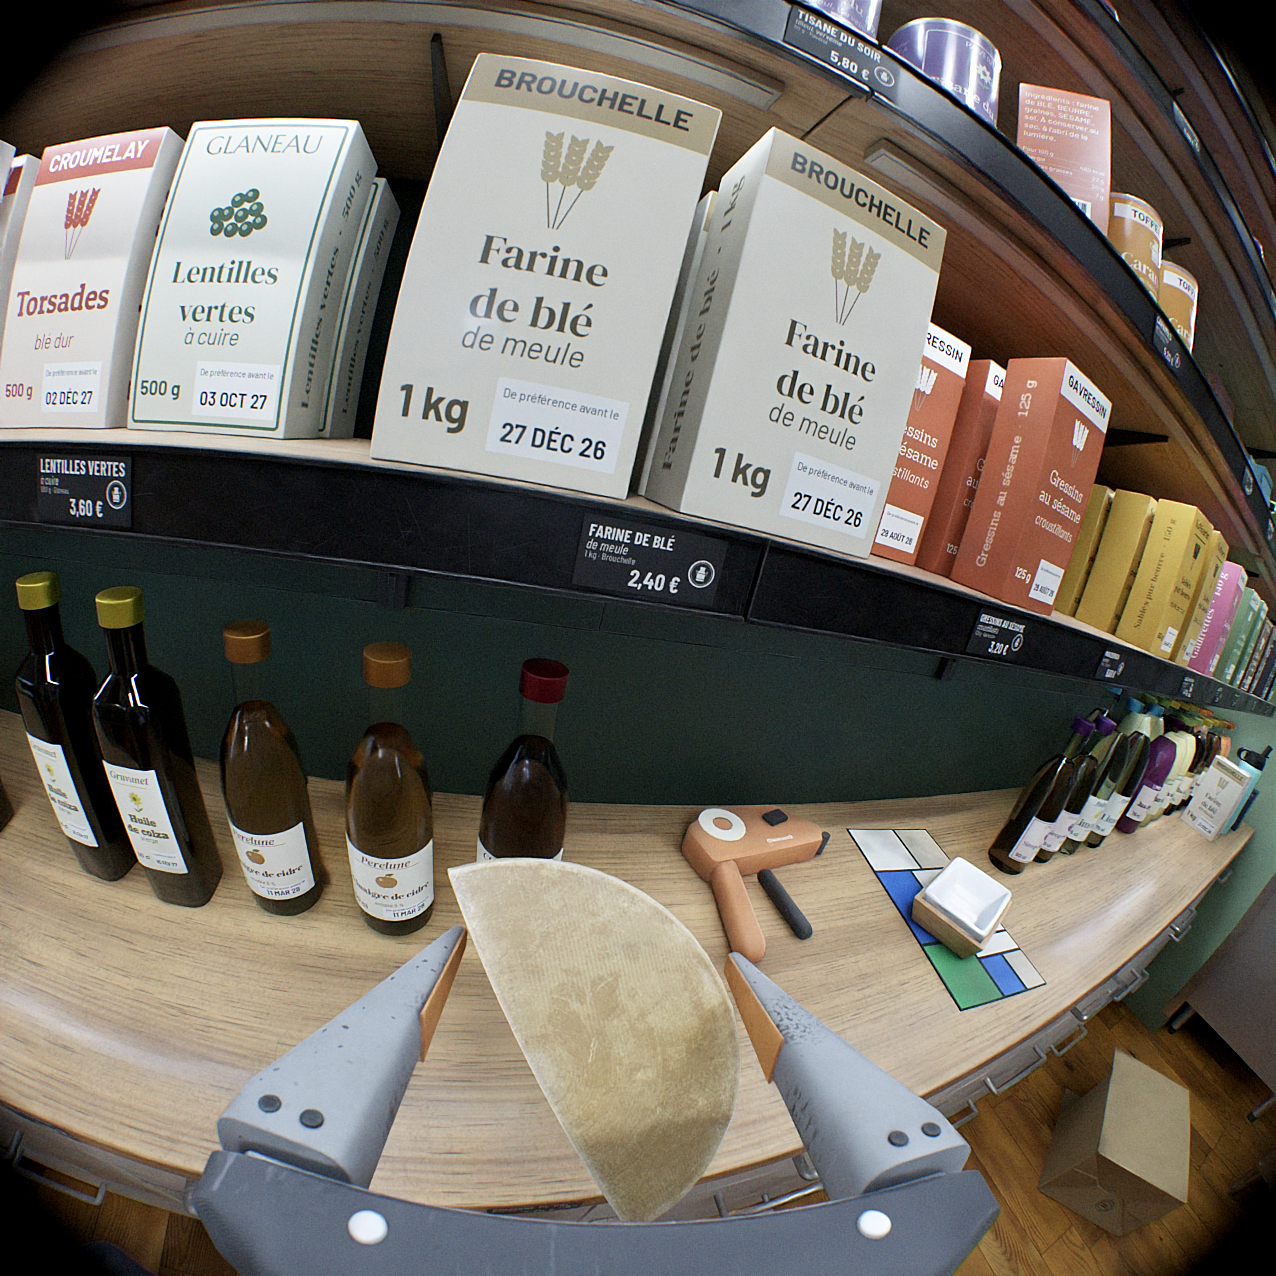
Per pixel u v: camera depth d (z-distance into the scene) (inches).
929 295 7.84
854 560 8.64
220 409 7.96
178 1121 5.56
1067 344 11.75
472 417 7.18
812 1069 3.68
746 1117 10.32
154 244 6.32
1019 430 10.55
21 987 5.47
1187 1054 31.37
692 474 8.12
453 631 18.39
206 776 16.51
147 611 14.54
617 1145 4.23
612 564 7.64
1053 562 11.26
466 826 19.41
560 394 7.33
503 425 7.33
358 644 17.58
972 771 30.53
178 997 8.45
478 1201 6.95
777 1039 4.28
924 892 18.76
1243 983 28.38
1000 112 10.27
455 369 6.84
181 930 10.30
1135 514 16.27
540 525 7.19
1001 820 28.49
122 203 5.05
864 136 6.85
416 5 4.06
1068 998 14.44
